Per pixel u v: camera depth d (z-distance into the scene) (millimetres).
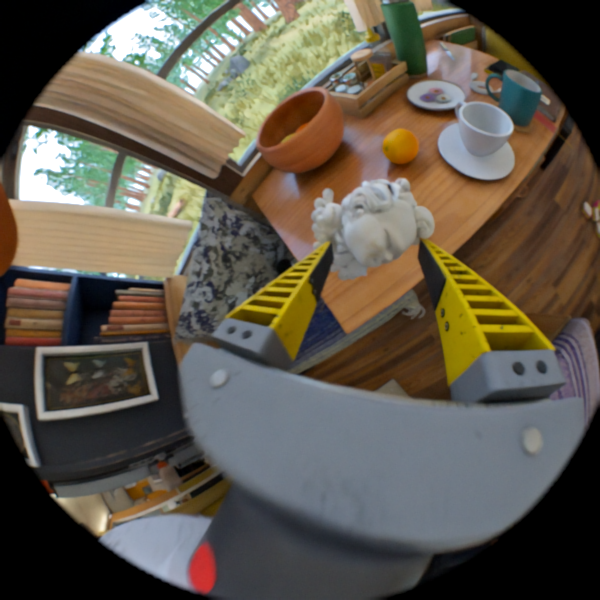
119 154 215
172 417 310
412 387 746
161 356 395
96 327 381
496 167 136
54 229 156
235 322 72
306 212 360
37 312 150
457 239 193
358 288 284
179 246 468
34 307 145
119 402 221
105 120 113
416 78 195
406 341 802
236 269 490
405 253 241
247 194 484
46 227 136
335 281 310
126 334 356
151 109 157
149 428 250
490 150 120
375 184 91
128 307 400
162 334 449
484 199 163
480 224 171
